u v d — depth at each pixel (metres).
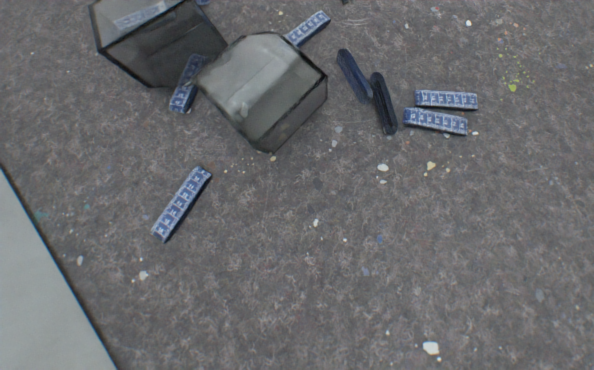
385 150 0.353
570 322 0.290
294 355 0.281
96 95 0.380
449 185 0.338
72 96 0.380
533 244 0.316
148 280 0.304
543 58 0.399
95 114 0.371
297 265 0.309
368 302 0.297
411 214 0.327
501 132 0.361
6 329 0.229
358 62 0.397
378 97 0.378
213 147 0.355
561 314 0.293
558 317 0.292
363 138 0.359
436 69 0.393
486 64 0.396
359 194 0.335
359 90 0.361
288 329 0.289
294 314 0.293
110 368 0.266
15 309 0.244
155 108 0.374
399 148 0.354
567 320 0.291
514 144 0.356
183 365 0.278
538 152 0.352
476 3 0.433
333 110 0.372
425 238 0.318
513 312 0.293
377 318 0.292
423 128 0.362
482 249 0.314
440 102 0.357
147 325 0.290
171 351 0.282
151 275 0.306
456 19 0.422
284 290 0.301
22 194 0.336
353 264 0.309
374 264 0.309
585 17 0.423
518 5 0.431
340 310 0.294
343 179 0.341
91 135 0.361
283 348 0.283
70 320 0.271
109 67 0.395
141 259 0.311
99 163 0.348
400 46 0.406
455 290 0.300
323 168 0.346
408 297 0.298
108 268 0.308
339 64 0.389
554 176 0.342
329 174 0.343
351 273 0.306
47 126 0.365
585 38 0.410
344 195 0.334
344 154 0.352
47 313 0.260
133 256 0.312
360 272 0.306
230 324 0.290
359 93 0.361
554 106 0.373
